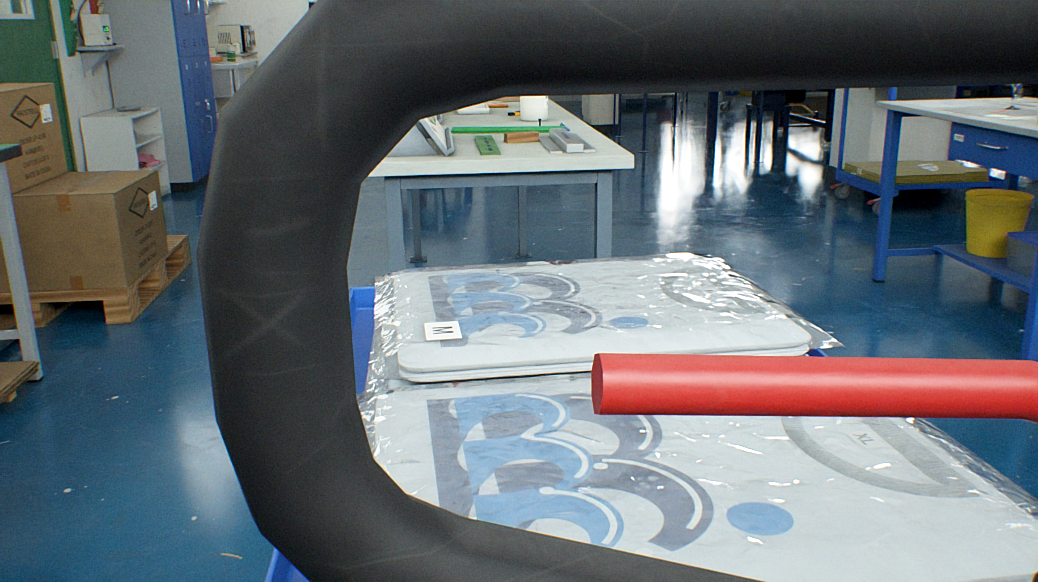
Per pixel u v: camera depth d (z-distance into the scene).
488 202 6.204
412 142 2.369
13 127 3.682
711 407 0.191
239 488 2.447
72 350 3.505
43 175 3.932
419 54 0.158
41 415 2.927
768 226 5.369
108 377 3.232
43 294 3.739
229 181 0.163
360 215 5.853
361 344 0.997
